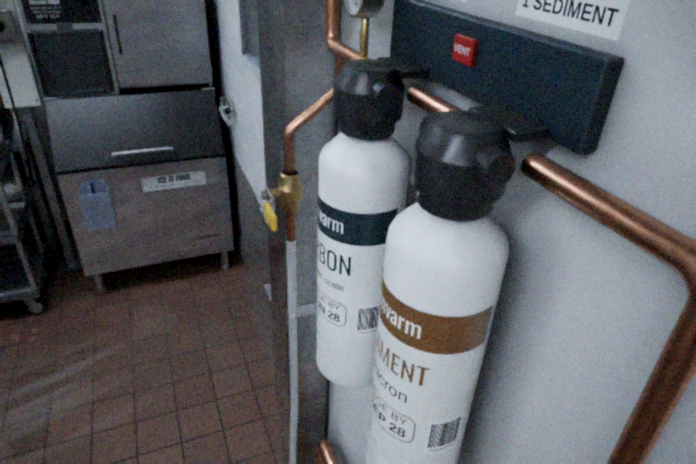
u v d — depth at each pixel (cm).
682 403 31.3
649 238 26.6
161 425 201.8
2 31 212.6
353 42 68.6
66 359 229.1
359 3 53.7
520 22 38.9
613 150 33.0
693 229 28.9
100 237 250.5
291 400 109.4
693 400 30.6
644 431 29.0
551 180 32.5
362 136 50.3
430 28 47.7
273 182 89.2
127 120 237.8
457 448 49.9
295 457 119.2
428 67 49.1
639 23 29.9
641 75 30.3
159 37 235.6
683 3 27.4
